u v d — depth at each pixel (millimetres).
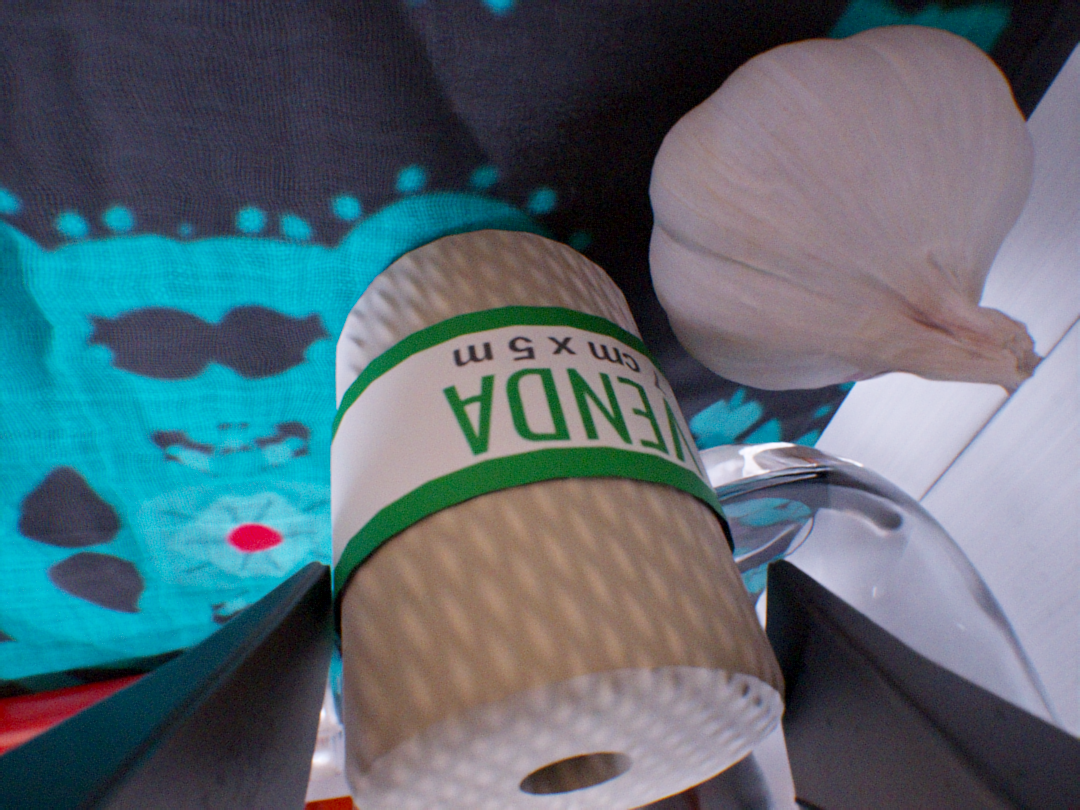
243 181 107
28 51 90
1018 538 183
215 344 127
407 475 90
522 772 85
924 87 83
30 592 168
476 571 79
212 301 121
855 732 75
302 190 110
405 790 82
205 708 68
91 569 166
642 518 84
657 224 101
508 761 82
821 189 83
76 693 193
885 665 71
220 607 187
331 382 139
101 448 140
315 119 102
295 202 111
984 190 83
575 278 115
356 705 83
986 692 67
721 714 83
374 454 96
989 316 86
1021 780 55
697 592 80
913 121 82
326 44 96
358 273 122
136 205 107
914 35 87
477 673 72
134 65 93
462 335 100
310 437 148
